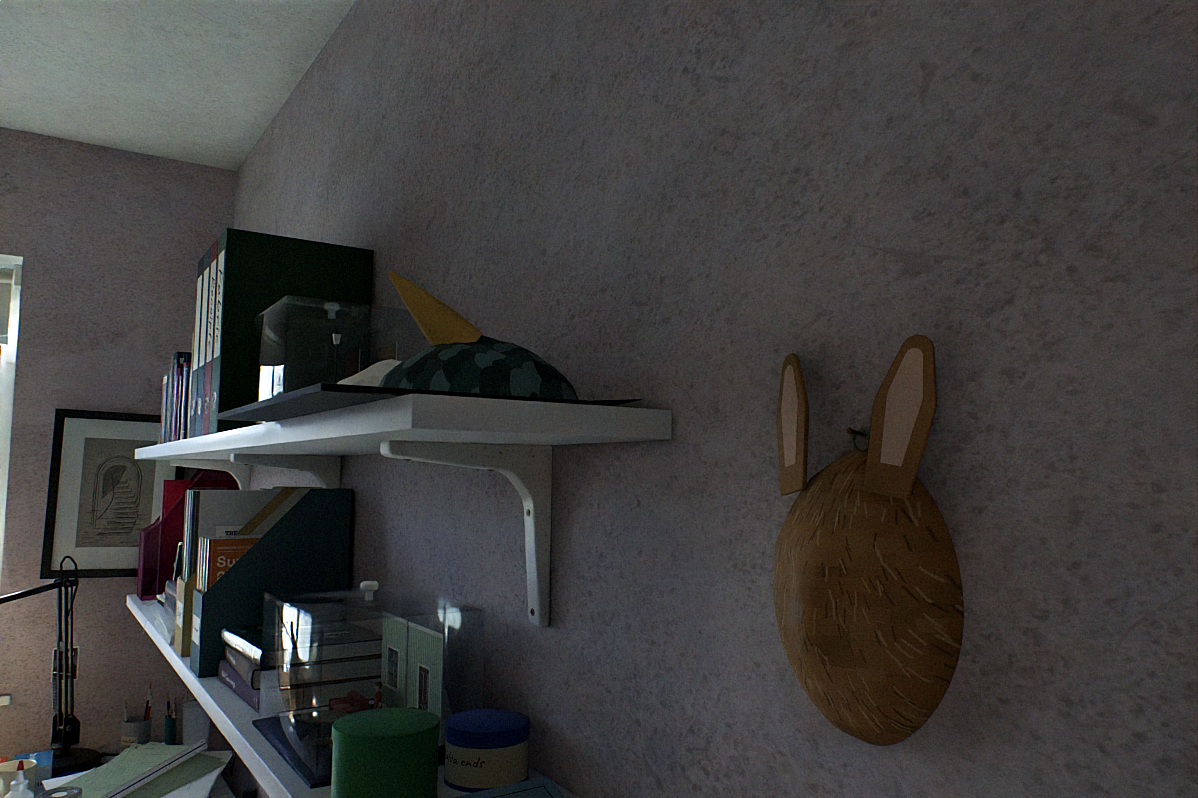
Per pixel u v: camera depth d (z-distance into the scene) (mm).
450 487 1210
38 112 2279
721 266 755
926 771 559
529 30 1085
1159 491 453
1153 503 455
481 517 1122
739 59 750
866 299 620
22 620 2331
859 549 554
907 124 599
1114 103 483
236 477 2273
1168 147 459
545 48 1047
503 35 1148
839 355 638
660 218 833
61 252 2435
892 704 551
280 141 2216
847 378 631
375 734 841
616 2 920
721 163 762
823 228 658
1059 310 503
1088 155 494
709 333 763
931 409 549
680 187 809
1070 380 495
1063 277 502
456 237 1241
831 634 560
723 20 771
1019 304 524
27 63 2006
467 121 1231
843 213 643
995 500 529
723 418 741
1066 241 502
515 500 1047
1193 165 448
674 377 801
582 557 915
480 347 800
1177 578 444
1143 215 467
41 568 2334
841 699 568
